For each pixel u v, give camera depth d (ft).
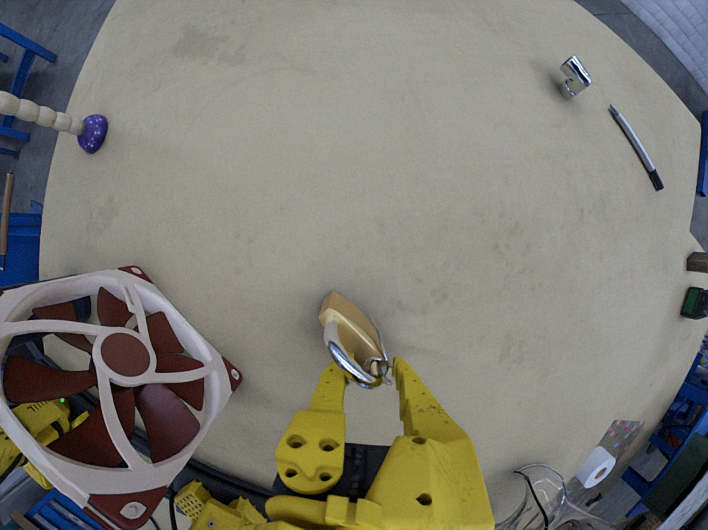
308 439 0.203
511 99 0.505
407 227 0.550
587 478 1.269
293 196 0.544
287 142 0.530
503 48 0.484
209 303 0.575
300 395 0.601
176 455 0.284
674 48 2.527
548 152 0.520
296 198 0.545
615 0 2.573
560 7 0.445
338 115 0.522
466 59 0.494
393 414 0.607
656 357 1.315
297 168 0.537
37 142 3.163
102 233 0.557
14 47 2.735
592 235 0.543
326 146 0.531
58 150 0.522
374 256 0.558
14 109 0.250
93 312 0.589
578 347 0.586
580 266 0.555
